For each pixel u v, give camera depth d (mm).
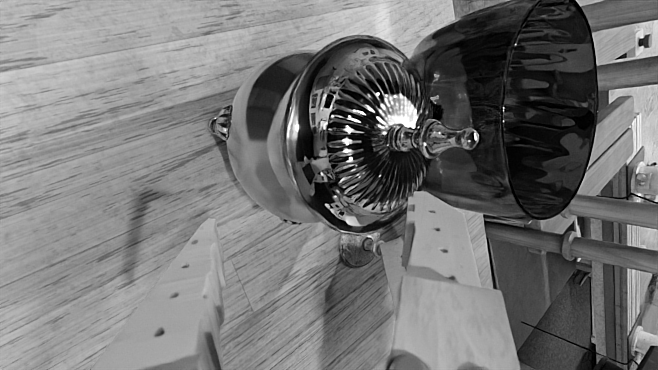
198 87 189
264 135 146
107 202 169
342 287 267
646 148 1394
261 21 206
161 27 175
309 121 124
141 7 169
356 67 128
